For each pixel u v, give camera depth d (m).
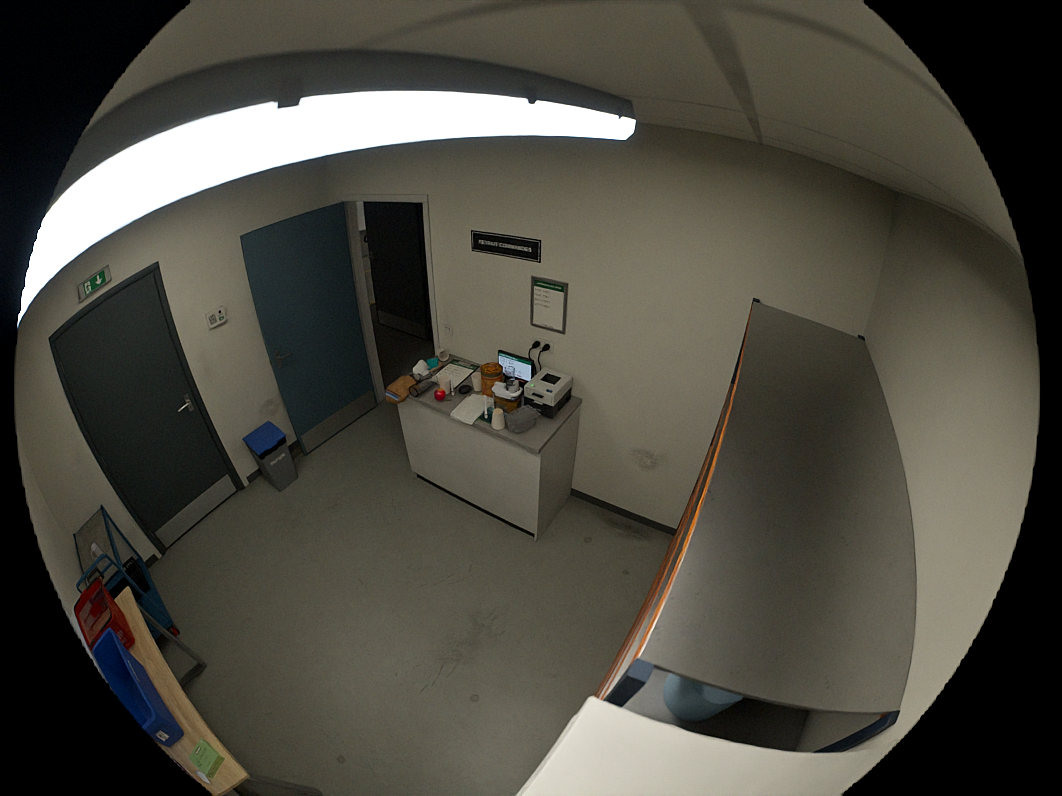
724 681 0.492
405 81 0.292
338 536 2.808
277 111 0.208
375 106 0.280
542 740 1.686
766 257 1.700
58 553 0.940
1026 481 0.182
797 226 1.539
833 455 0.910
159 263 1.928
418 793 1.342
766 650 0.524
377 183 2.712
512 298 2.620
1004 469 0.310
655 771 0.324
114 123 0.095
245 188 2.338
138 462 2.083
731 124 0.863
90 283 1.384
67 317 1.284
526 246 2.374
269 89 0.194
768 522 0.756
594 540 2.874
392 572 2.600
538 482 2.512
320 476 3.299
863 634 0.490
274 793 1.042
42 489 1.060
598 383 2.595
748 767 0.297
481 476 2.799
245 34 0.121
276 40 0.155
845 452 0.916
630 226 2.000
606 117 0.647
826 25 0.091
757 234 1.671
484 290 2.704
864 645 0.469
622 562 2.709
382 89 0.276
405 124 0.321
